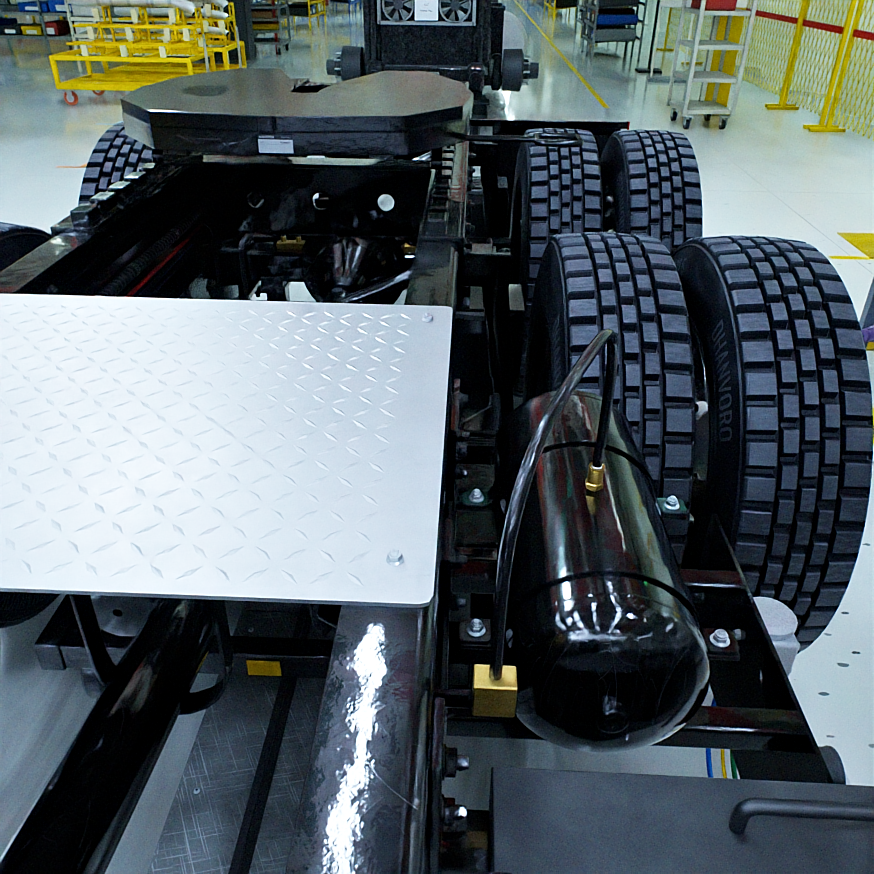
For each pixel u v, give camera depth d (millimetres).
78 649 1855
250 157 2071
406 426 985
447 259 1548
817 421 1472
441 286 1420
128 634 1624
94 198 1754
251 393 1055
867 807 675
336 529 807
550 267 1781
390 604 717
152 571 749
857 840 690
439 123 1879
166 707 1089
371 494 860
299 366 1126
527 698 845
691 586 1193
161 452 928
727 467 1539
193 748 1957
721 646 904
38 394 1047
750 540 1521
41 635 1876
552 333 1660
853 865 671
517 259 3051
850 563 1523
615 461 1045
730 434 1531
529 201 2640
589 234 1822
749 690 1160
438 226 1647
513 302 2157
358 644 679
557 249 1761
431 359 1150
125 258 2001
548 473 1028
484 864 698
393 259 3035
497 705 715
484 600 1992
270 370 1114
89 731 1007
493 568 1217
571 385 697
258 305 1320
